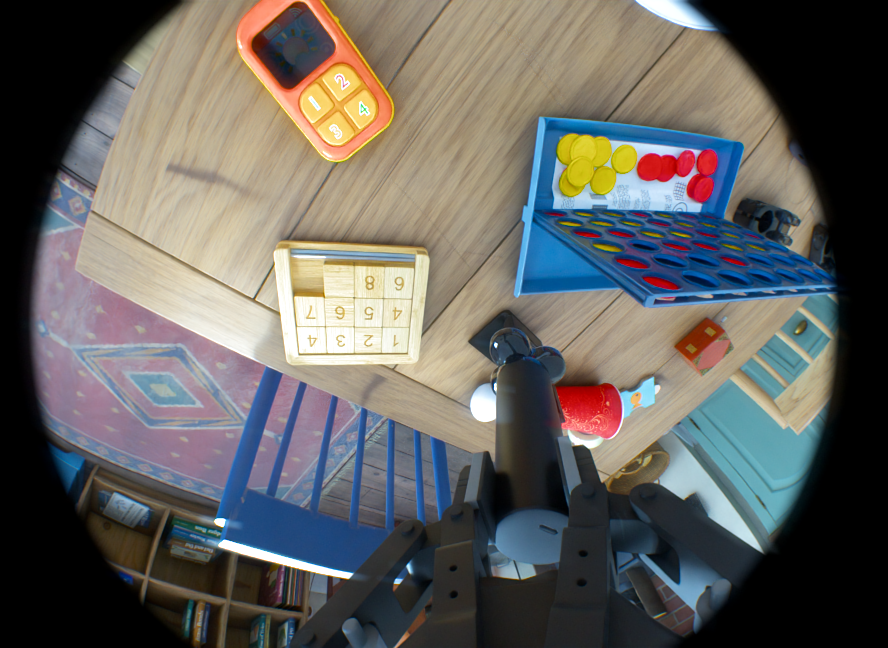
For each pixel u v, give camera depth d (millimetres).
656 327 481
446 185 334
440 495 650
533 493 141
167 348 1176
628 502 108
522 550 145
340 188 319
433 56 275
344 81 250
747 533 1234
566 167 341
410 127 302
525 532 140
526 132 320
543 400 201
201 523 1630
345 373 432
